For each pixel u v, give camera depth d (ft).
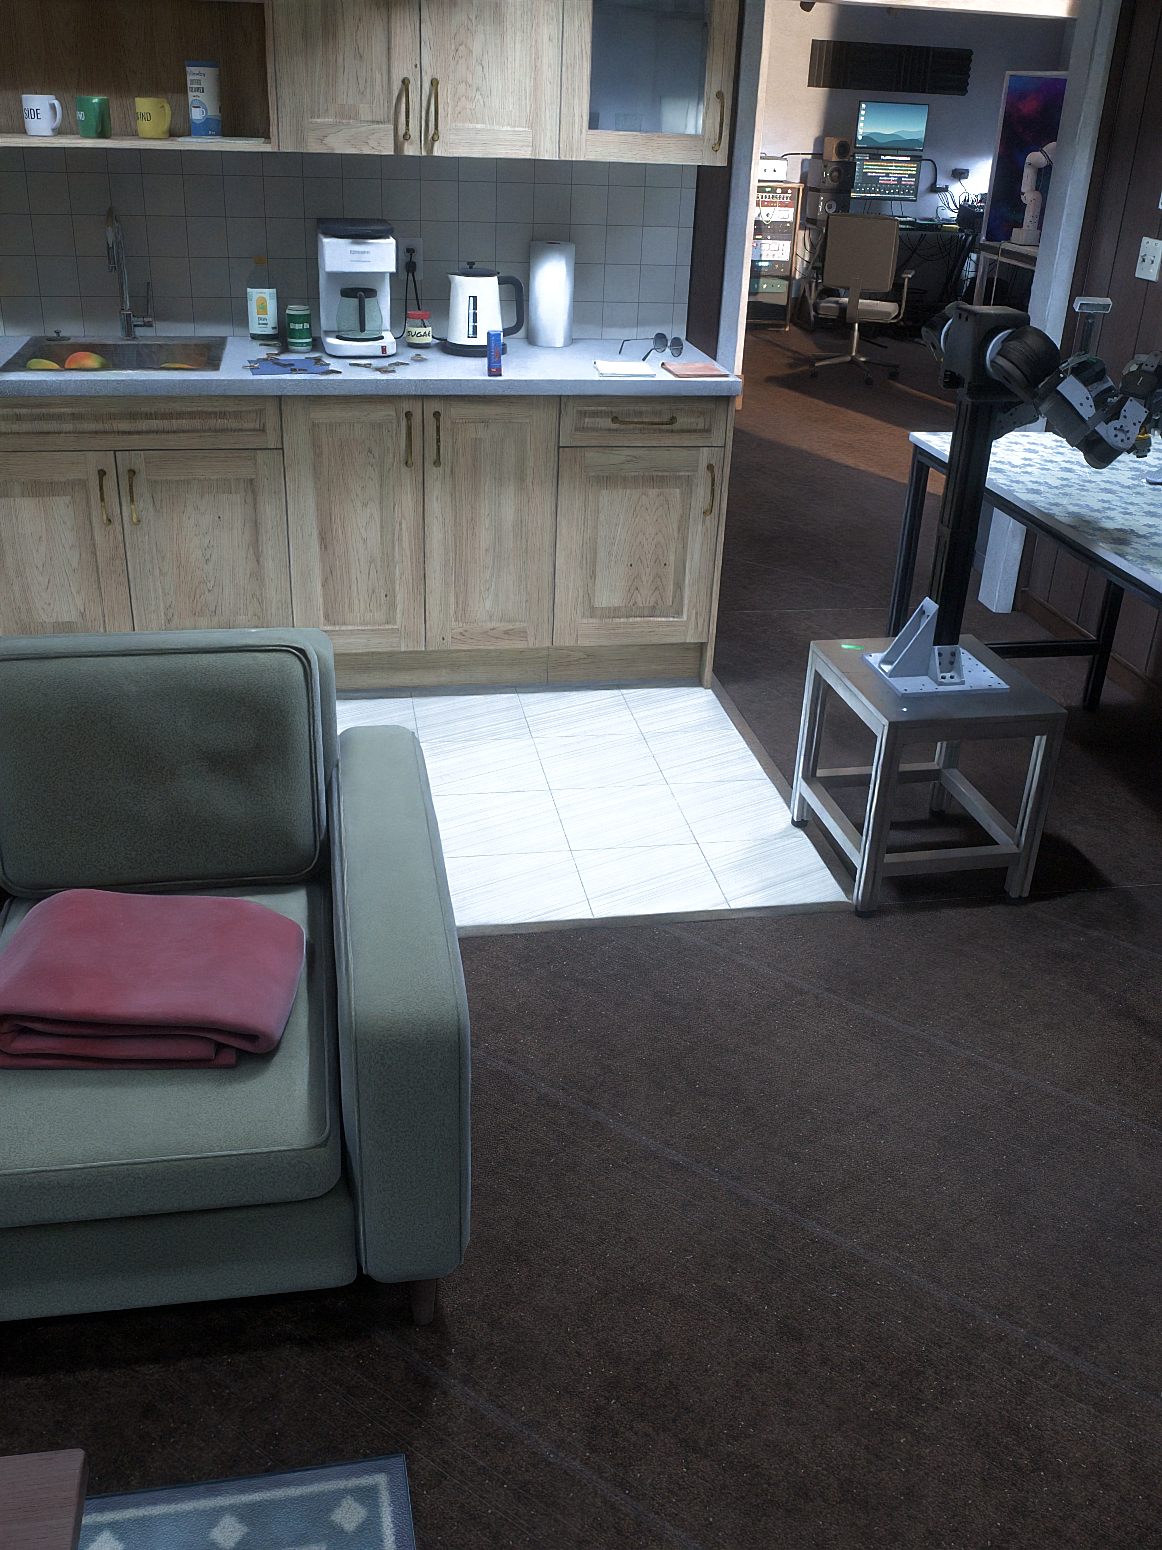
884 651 10.162
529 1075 8.083
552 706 12.829
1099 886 10.292
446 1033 5.442
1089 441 8.332
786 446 22.521
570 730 12.375
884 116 32.412
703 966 9.156
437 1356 6.271
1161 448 11.642
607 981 8.960
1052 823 11.161
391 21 10.998
